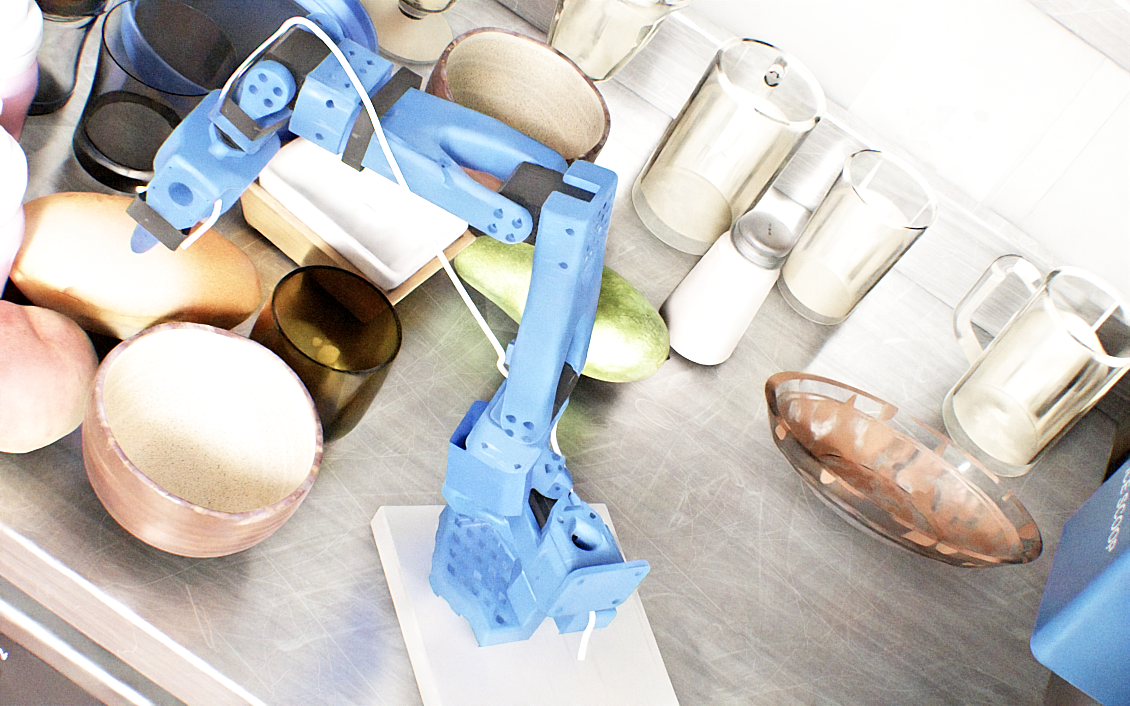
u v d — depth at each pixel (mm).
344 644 1059
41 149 1193
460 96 1351
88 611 1023
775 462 1297
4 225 1030
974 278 1467
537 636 1095
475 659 1066
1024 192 1439
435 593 1082
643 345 1234
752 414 1317
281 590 1064
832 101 1461
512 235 969
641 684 1104
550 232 954
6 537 1015
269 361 1065
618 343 1228
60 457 1055
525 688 1068
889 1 1398
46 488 1039
